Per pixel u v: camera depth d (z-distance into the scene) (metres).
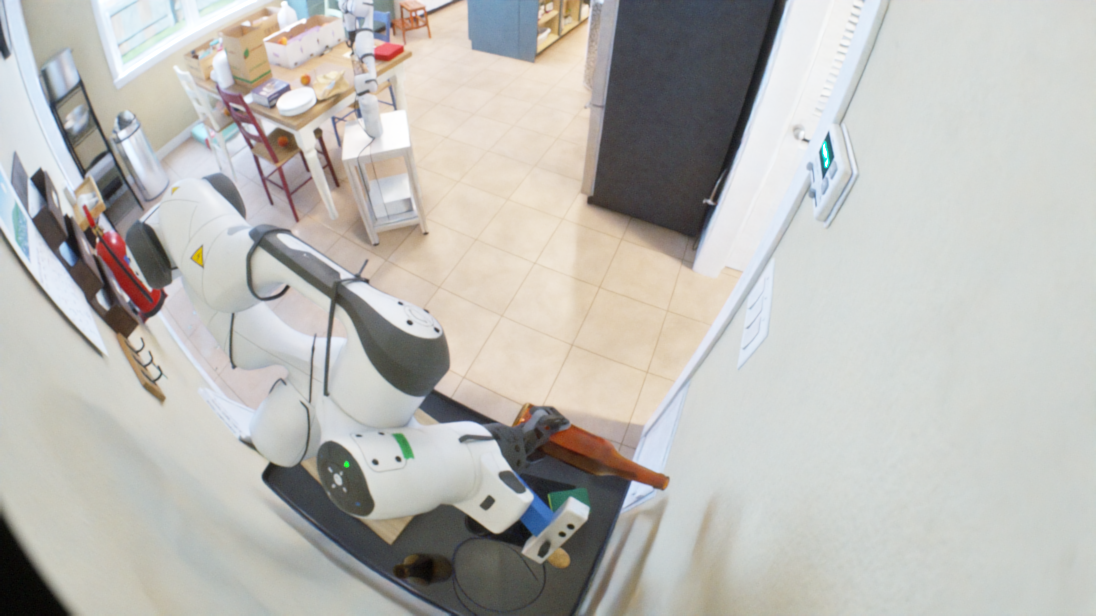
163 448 0.346
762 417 0.470
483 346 1.847
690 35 1.774
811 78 1.555
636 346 1.932
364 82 1.741
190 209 0.328
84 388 0.220
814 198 0.526
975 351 0.161
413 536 0.605
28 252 0.219
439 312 1.952
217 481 0.440
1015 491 0.081
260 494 0.580
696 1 1.670
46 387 0.121
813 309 0.456
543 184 2.752
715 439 0.626
